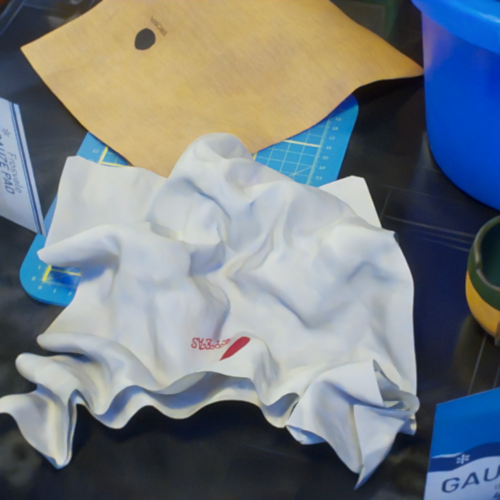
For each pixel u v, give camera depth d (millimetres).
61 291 903
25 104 1031
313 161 978
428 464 813
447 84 898
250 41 1025
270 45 1023
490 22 802
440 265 917
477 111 887
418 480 806
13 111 860
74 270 915
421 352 869
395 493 801
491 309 838
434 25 879
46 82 1043
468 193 951
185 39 1042
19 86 1044
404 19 1089
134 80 1036
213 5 1043
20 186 908
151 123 1001
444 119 926
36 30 1089
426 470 811
